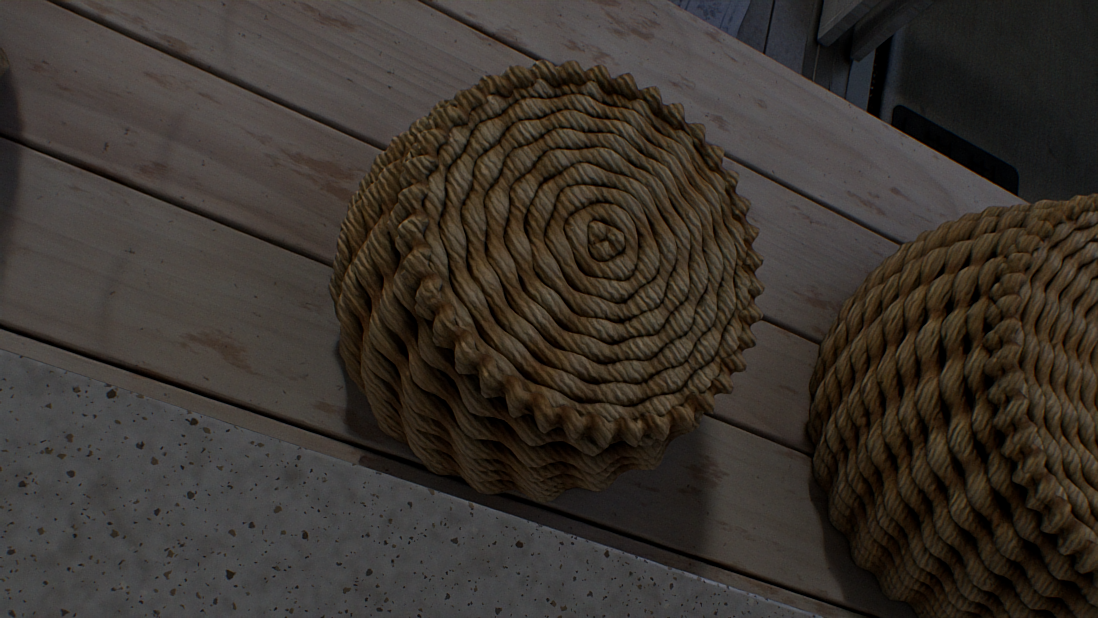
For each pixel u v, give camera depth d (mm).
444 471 341
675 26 450
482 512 215
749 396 422
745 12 1494
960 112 1681
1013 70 1770
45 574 177
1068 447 339
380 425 334
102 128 330
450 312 271
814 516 423
